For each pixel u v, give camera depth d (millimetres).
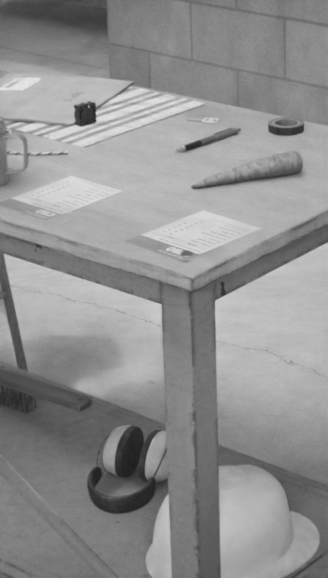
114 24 5324
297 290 3824
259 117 2449
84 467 2677
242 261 1923
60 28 6470
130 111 2498
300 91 4843
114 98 2568
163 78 5243
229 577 2307
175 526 2067
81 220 2044
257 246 1941
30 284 3915
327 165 2220
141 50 5274
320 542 2430
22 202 2116
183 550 2073
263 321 3660
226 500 2311
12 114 2488
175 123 2433
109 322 3684
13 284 3919
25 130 2420
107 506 2525
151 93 2591
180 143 2337
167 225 2015
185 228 2003
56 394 2803
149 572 2362
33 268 4013
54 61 5964
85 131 2405
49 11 6777
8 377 2874
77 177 2206
